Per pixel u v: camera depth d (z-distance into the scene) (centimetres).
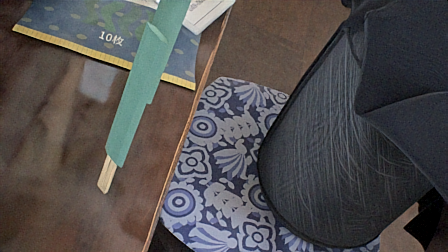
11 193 60.2
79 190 62.8
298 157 93.7
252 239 100.5
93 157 65.6
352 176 87.8
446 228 90.3
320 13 256.8
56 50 72.6
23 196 60.4
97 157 65.7
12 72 68.8
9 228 58.0
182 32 79.7
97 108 69.5
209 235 99.0
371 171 86.0
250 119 116.0
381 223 96.5
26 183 61.3
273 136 101.7
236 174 107.5
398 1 75.7
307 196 94.9
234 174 107.3
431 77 74.3
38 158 63.4
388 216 94.6
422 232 107.4
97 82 71.7
